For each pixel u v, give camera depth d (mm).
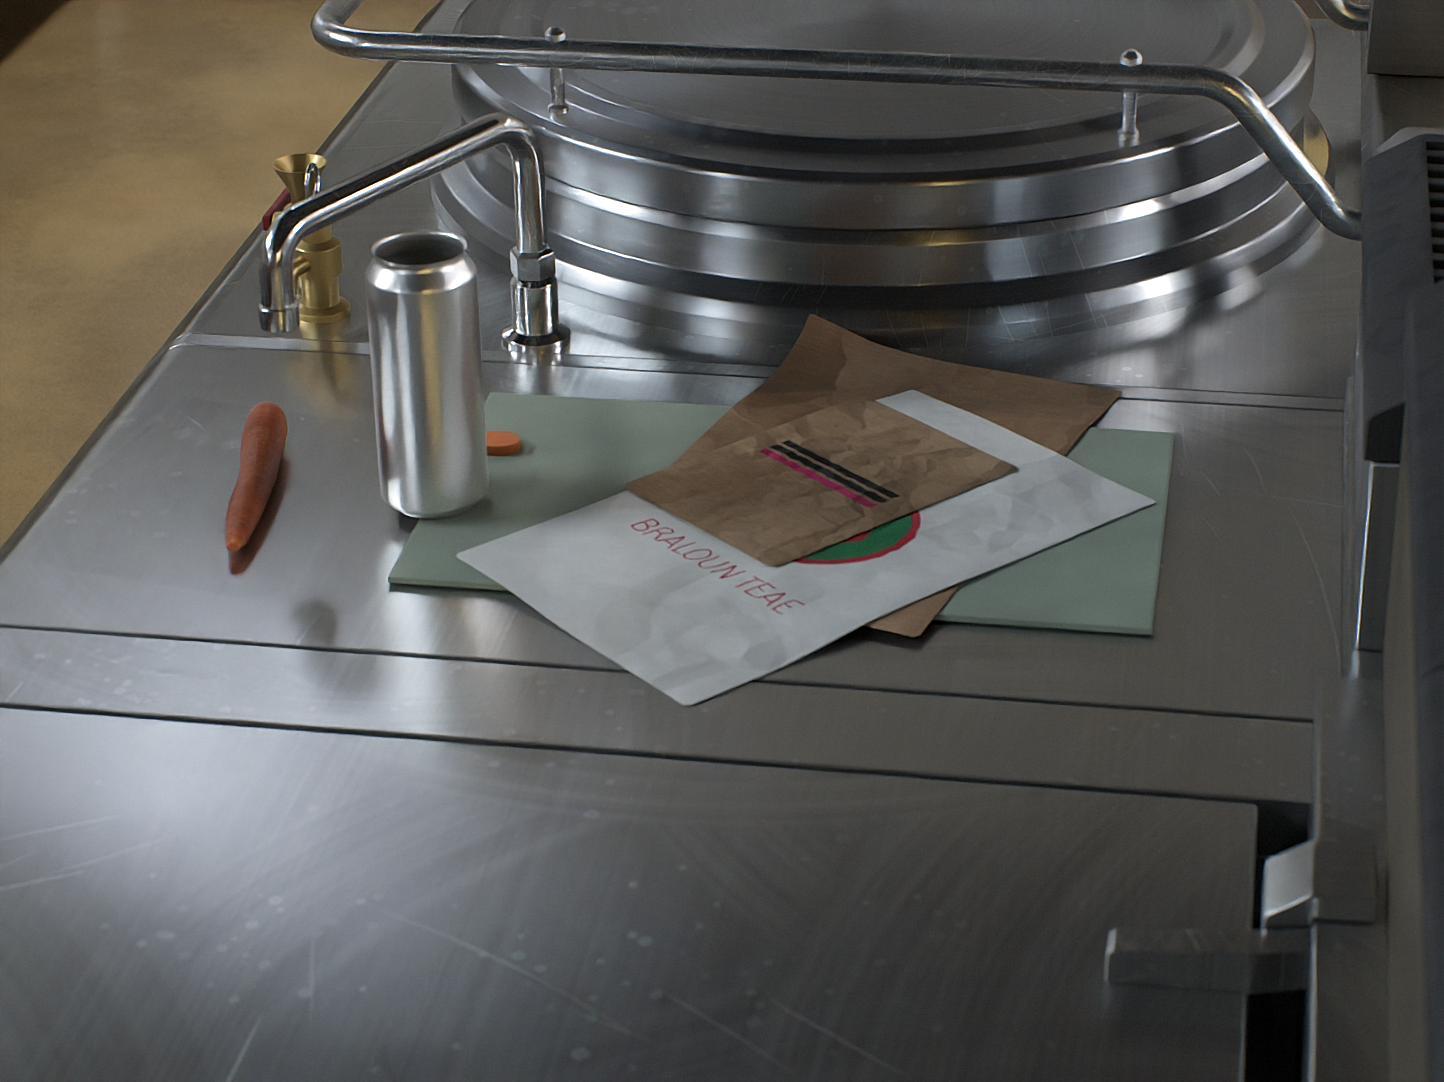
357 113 2623
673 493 1983
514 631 1850
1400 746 1509
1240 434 2065
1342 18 2604
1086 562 1902
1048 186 2177
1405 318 1657
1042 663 1807
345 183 2001
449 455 1939
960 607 1856
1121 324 2222
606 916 1592
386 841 1655
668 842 1651
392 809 1683
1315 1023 1454
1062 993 1529
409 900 1607
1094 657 1813
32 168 5051
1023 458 2021
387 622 1862
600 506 1973
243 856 1645
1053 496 1976
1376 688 1718
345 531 1964
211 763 1726
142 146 5129
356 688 1795
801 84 2297
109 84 5394
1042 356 2176
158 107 5290
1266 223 2306
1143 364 2162
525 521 1961
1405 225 1900
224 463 2051
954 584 1878
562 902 1603
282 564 1927
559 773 1712
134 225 4831
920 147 2193
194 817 1679
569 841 1653
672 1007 1524
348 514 1984
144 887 1621
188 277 4649
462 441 1940
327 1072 1483
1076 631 1839
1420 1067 1213
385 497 1967
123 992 1541
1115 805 1675
